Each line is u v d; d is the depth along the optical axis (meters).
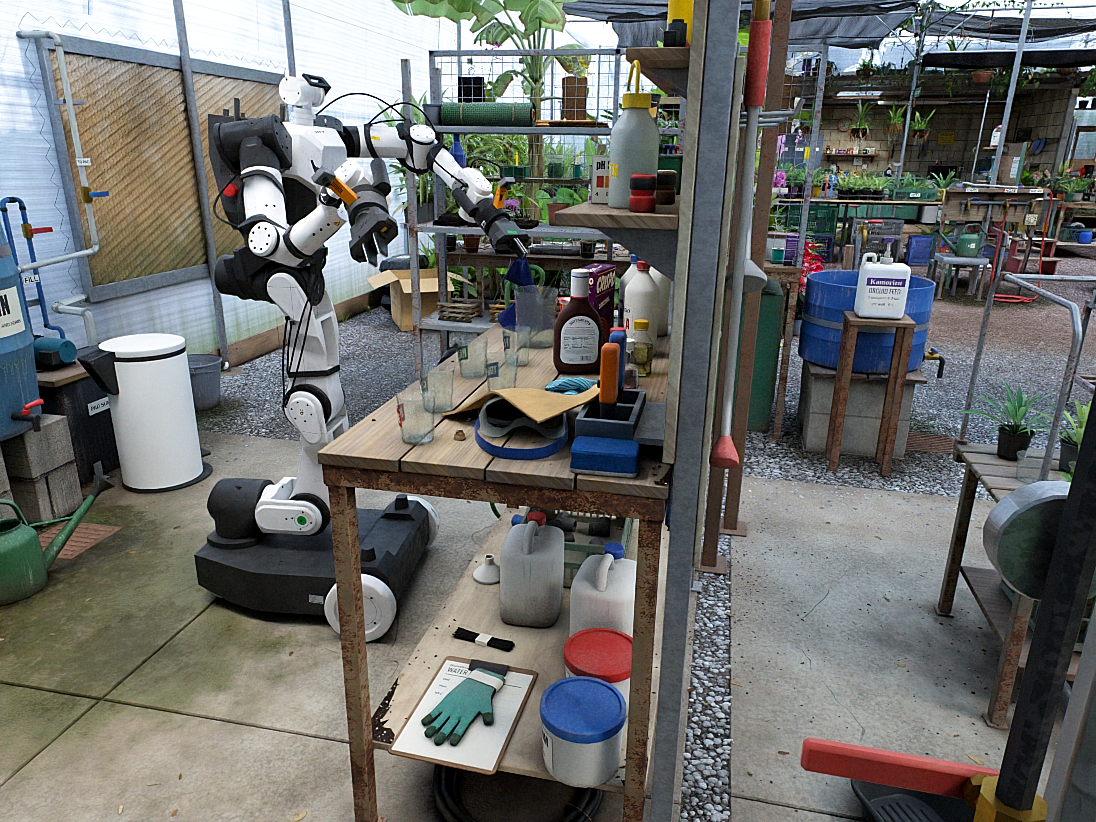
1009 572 0.392
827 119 16.034
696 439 1.178
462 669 1.776
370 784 1.568
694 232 1.084
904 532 2.943
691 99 1.022
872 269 3.233
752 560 2.722
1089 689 0.418
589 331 1.769
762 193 2.534
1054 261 9.099
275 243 1.769
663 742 1.366
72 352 3.221
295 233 1.772
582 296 1.747
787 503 3.169
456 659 1.812
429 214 7.002
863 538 2.892
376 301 6.976
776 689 2.072
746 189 1.311
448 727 1.581
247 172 1.817
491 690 1.689
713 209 1.069
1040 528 0.382
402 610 2.397
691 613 2.404
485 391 1.669
